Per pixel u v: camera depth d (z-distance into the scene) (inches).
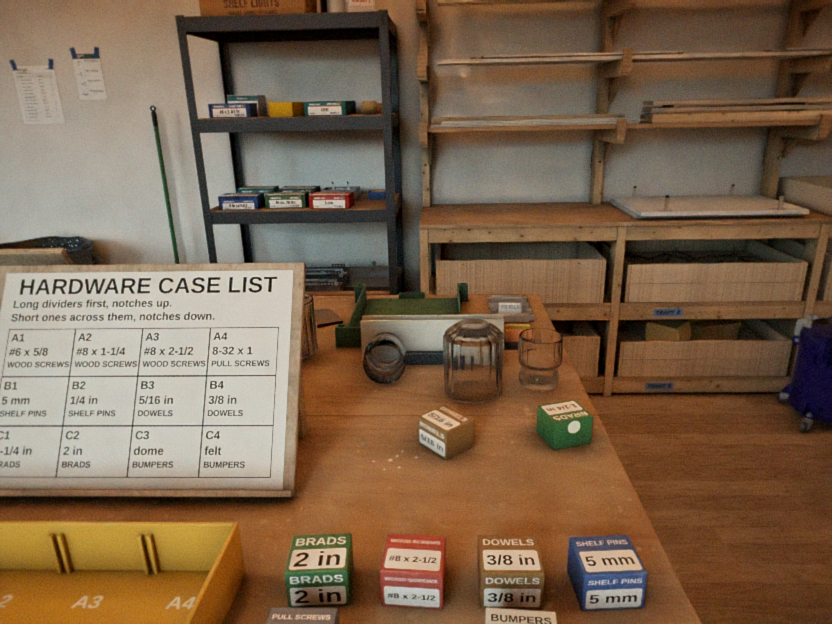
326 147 120.75
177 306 33.27
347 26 94.69
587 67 114.29
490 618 21.42
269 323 32.85
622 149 118.99
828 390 96.18
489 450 34.90
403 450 35.09
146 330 33.03
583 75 114.78
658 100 115.80
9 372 32.80
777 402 108.52
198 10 113.29
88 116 120.31
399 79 116.10
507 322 54.74
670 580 25.27
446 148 120.04
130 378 32.46
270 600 24.70
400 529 28.63
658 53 98.64
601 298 105.90
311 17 94.44
